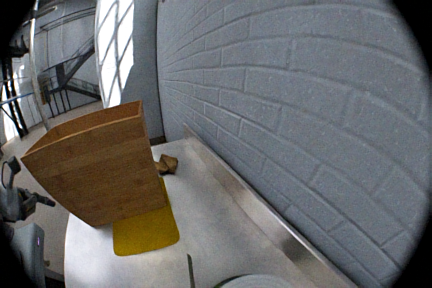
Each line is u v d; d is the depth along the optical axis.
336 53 0.109
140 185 0.257
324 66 0.138
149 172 0.253
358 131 0.116
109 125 0.160
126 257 0.190
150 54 1.477
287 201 0.284
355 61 0.086
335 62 0.117
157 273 0.177
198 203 0.375
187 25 0.497
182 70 0.708
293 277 0.158
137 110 0.314
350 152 0.135
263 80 0.266
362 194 0.112
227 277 0.186
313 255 0.143
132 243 0.227
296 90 0.204
